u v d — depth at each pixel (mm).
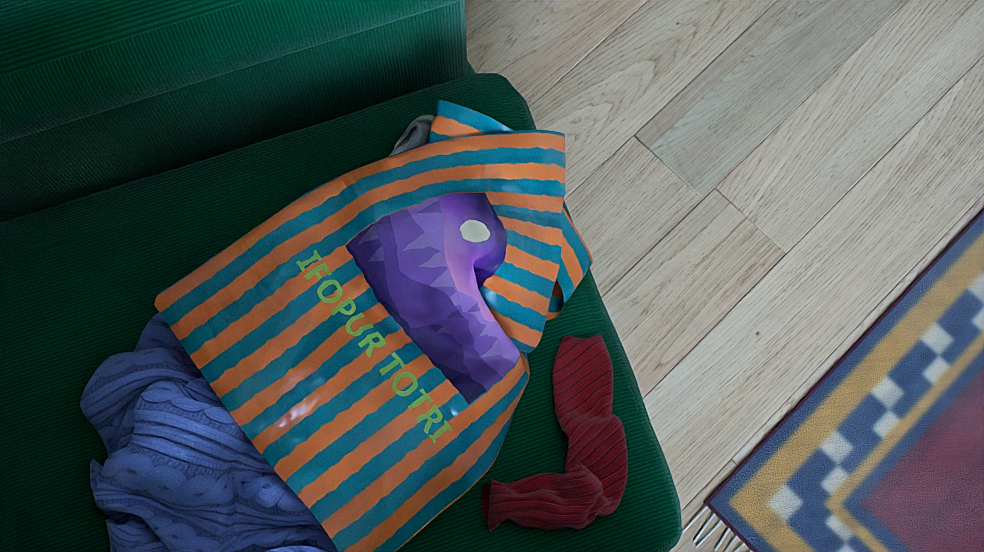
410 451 870
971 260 1446
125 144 1009
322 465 845
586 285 991
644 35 1551
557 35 1552
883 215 1471
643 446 942
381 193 906
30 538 912
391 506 854
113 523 856
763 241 1461
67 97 886
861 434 1380
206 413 862
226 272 894
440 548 909
